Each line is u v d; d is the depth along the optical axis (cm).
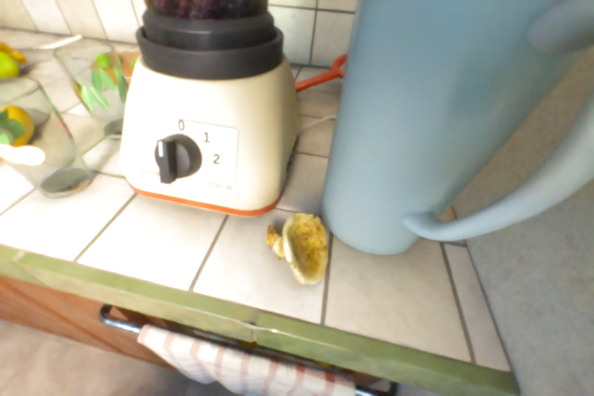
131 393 85.1
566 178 9.5
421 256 23.5
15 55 48.3
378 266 22.6
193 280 20.9
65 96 42.9
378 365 18.7
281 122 22.3
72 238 23.1
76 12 62.7
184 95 19.3
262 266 22.0
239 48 18.9
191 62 18.1
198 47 18.1
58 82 46.7
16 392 83.9
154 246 22.9
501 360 17.7
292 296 20.2
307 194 28.7
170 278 20.9
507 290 19.3
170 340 27.9
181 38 17.8
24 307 54.4
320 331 18.6
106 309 30.3
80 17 63.3
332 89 50.4
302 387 29.0
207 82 18.9
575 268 14.9
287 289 20.6
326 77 45.1
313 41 55.6
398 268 22.5
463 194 27.3
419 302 20.4
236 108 19.5
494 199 22.6
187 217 25.5
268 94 20.6
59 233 23.4
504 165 22.2
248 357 27.0
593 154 8.8
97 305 36.4
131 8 59.2
